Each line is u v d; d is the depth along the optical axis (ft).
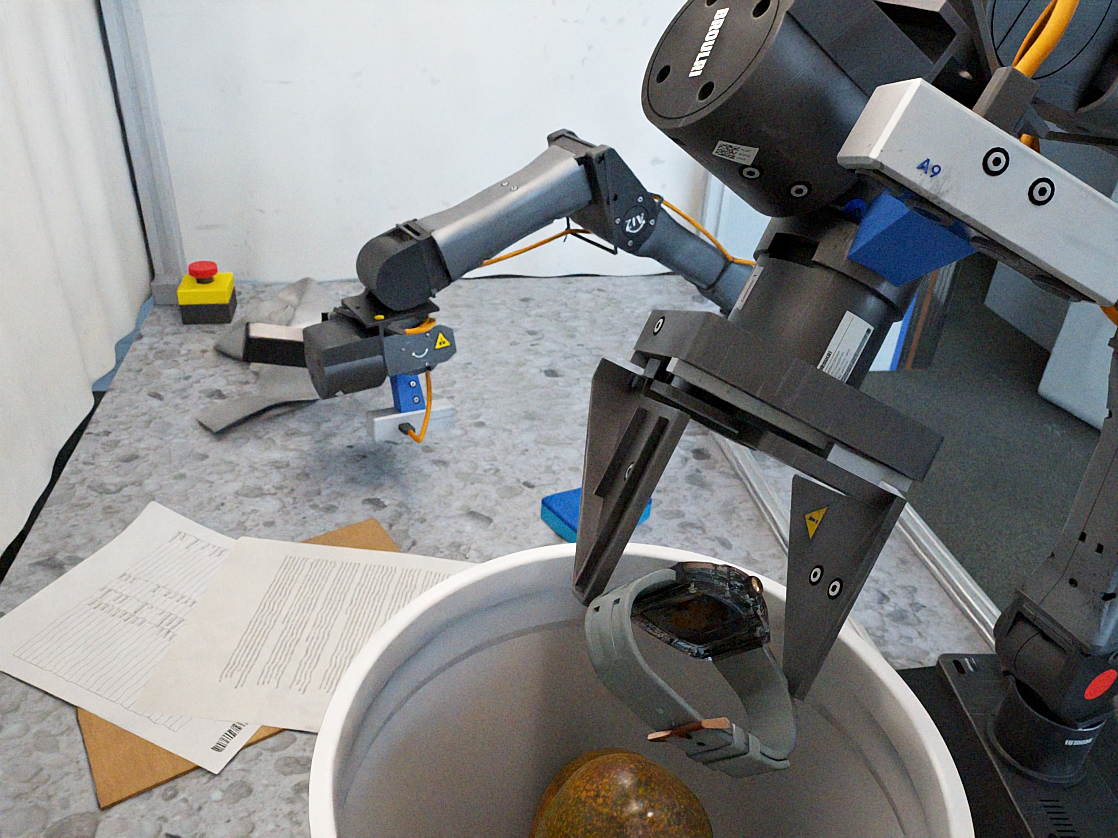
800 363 0.965
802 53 0.851
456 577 1.386
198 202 4.449
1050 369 8.795
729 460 3.373
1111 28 1.013
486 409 3.638
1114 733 2.226
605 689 1.626
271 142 4.323
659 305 4.653
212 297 4.137
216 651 2.415
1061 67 1.013
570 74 4.384
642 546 1.474
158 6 3.965
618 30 4.340
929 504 7.385
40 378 3.095
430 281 2.738
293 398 3.618
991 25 0.948
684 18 0.966
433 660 1.412
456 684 1.489
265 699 2.281
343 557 2.778
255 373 3.810
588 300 4.666
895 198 0.864
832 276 1.007
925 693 2.311
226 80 4.163
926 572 2.870
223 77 4.156
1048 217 0.809
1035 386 9.342
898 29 0.881
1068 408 8.693
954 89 1.057
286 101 4.240
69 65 3.475
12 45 3.014
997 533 7.082
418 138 4.460
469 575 1.391
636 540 2.942
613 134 4.598
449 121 4.420
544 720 1.638
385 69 4.271
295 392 3.651
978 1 0.902
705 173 4.709
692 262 3.299
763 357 0.956
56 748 2.144
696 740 0.913
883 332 1.045
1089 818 1.975
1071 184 0.803
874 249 0.964
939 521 7.185
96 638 2.437
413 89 4.336
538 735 1.650
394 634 1.277
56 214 3.332
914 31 0.954
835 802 1.407
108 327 3.816
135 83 3.977
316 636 2.480
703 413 1.050
